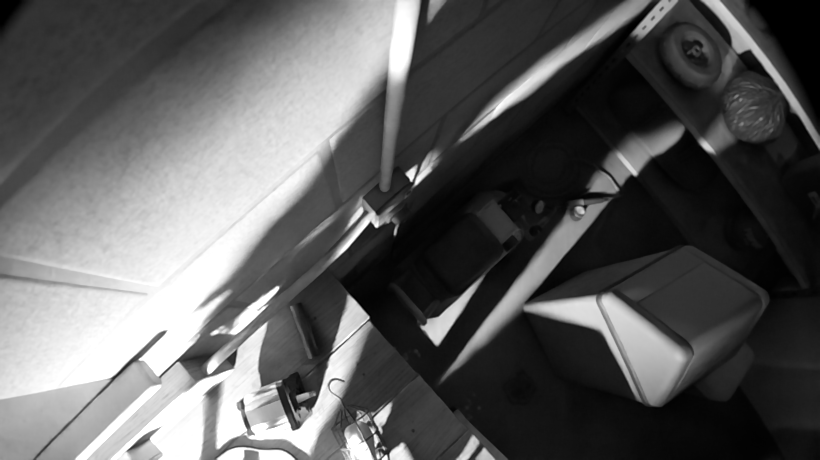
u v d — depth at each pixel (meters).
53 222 0.216
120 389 0.484
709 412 1.791
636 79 1.588
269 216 0.460
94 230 0.251
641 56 1.345
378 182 0.688
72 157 0.192
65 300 0.285
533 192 1.813
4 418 0.474
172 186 0.280
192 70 0.209
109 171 0.221
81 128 0.184
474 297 1.774
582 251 1.807
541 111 1.639
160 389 0.632
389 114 0.430
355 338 0.848
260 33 0.223
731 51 1.369
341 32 0.277
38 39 0.130
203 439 0.824
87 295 0.304
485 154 1.447
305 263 0.772
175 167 0.266
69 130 0.179
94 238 0.257
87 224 0.241
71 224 0.229
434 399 0.848
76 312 0.309
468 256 1.224
